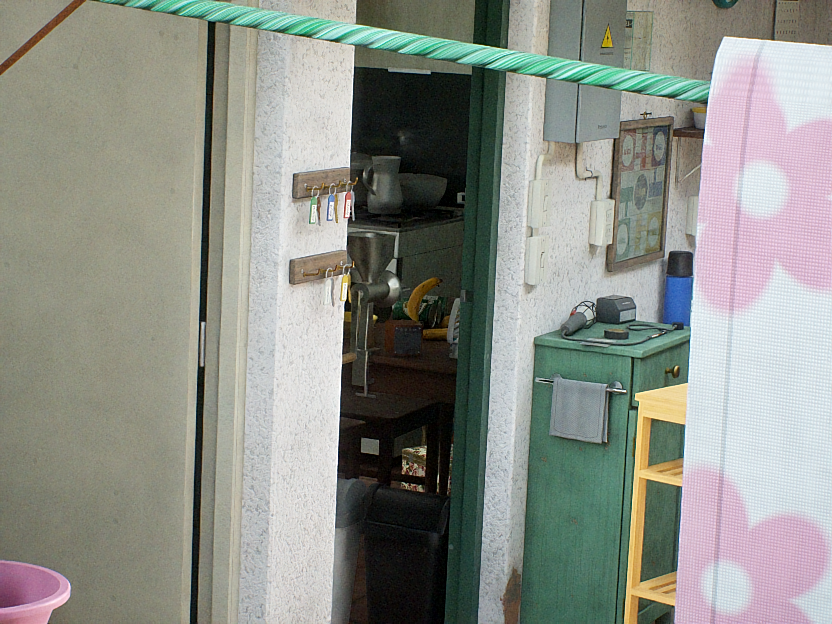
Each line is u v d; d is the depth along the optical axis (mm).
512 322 5302
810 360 547
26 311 4400
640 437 4893
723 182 551
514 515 5399
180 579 4322
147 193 4244
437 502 5553
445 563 5550
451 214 7976
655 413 4862
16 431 4447
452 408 6835
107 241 4297
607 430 5327
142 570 4358
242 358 4263
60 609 4455
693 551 568
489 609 5425
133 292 4286
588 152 5570
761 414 555
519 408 5352
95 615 4420
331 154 4350
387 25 8137
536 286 5363
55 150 4323
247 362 4281
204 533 4339
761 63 549
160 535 4329
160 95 4204
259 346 4263
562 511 5408
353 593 6174
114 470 4357
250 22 621
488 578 5416
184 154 4198
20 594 3254
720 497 563
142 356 4295
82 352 4355
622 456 5317
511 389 5325
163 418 4292
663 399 4844
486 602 5427
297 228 4260
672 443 5584
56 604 3101
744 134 548
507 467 5355
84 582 4422
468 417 5341
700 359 561
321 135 4305
